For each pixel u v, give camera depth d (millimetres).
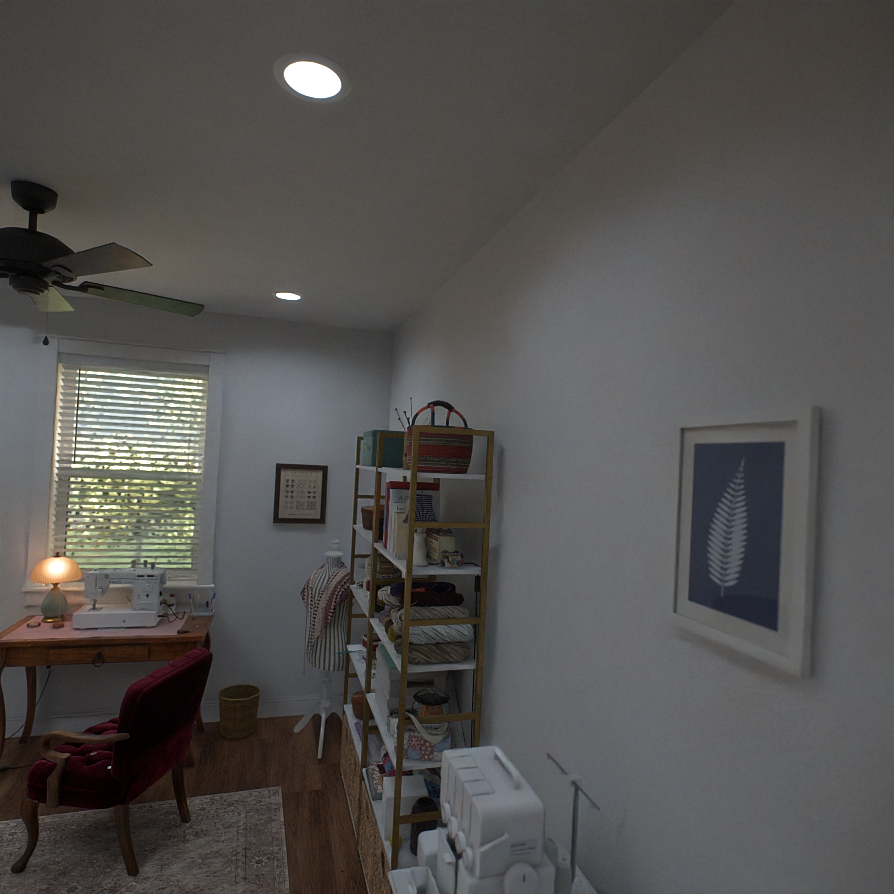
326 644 3590
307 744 3632
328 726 3888
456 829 1252
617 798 1361
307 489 4051
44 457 3587
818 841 875
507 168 1809
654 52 1278
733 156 1114
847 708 843
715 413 1124
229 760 3399
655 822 1229
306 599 3750
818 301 923
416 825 2058
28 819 2432
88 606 3435
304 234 2434
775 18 1035
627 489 1387
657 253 1324
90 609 3376
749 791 1001
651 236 1348
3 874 2412
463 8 1181
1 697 3080
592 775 1466
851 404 861
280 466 3988
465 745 2197
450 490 2732
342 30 1258
